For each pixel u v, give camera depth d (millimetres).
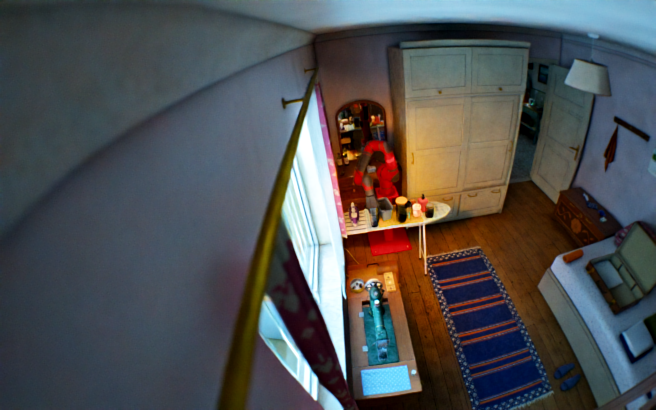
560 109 2945
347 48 2882
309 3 335
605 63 1996
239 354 172
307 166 1796
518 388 1624
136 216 194
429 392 1830
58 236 113
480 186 3247
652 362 850
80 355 106
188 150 291
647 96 1497
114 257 162
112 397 117
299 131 570
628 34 398
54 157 103
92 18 80
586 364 1433
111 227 164
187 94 274
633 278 1407
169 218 242
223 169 383
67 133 110
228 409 137
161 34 159
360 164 2436
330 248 2162
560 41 2650
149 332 180
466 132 2786
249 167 496
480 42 2185
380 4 462
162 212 232
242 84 496
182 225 263
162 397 167
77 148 123
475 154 2987
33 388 60
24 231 86
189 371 216
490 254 2932
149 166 218
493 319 2241
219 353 280
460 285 2665
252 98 553
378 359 1508
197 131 315
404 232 3512
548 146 3399
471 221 3472
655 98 1387
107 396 113
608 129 2247
